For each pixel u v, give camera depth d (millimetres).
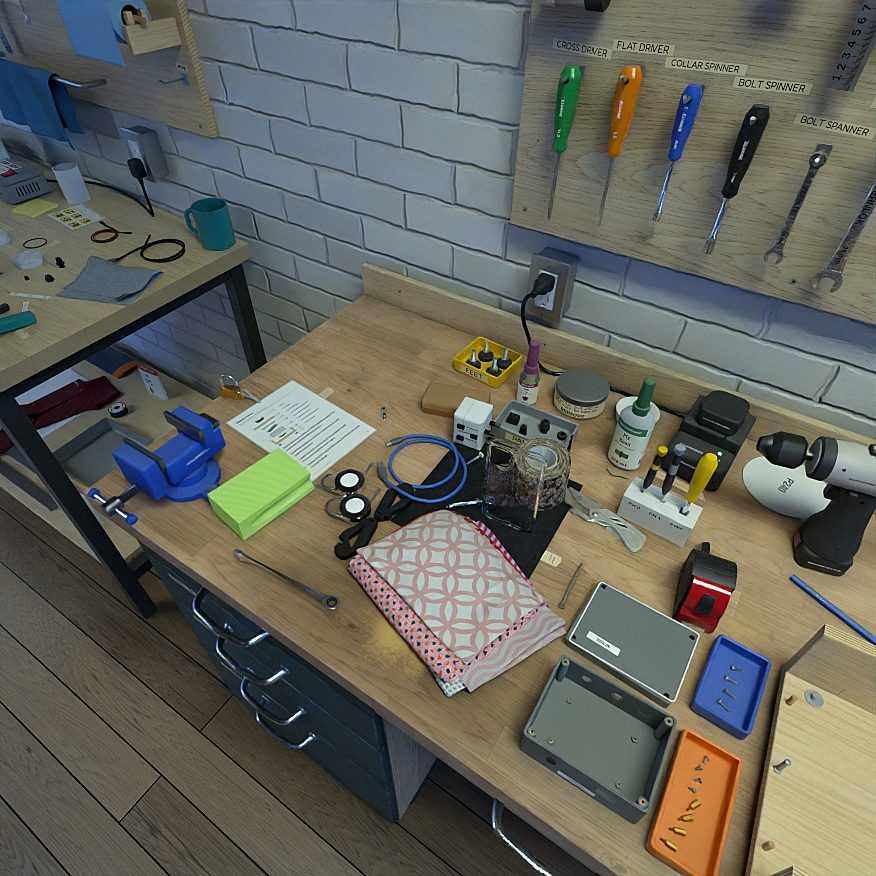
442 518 804
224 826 1334
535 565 782
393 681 673
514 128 916
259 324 1662
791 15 641
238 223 1441
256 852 1300
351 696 797
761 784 587
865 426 891
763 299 863
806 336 860
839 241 739
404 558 750
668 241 855
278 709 1185
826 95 664
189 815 1349
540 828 598
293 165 1224
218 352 1899
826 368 872
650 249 876
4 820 1343
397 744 970
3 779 1401
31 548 1859
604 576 774
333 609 731
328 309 1446
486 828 1335
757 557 797
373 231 1209
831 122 675
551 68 804
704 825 574
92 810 1356
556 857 1298
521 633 699
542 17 774
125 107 1387
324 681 832
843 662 600
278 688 1053
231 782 1396
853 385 865
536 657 694
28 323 1164
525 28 824
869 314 769
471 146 975
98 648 1628
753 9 655
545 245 1007
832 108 667
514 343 1114
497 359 1088
